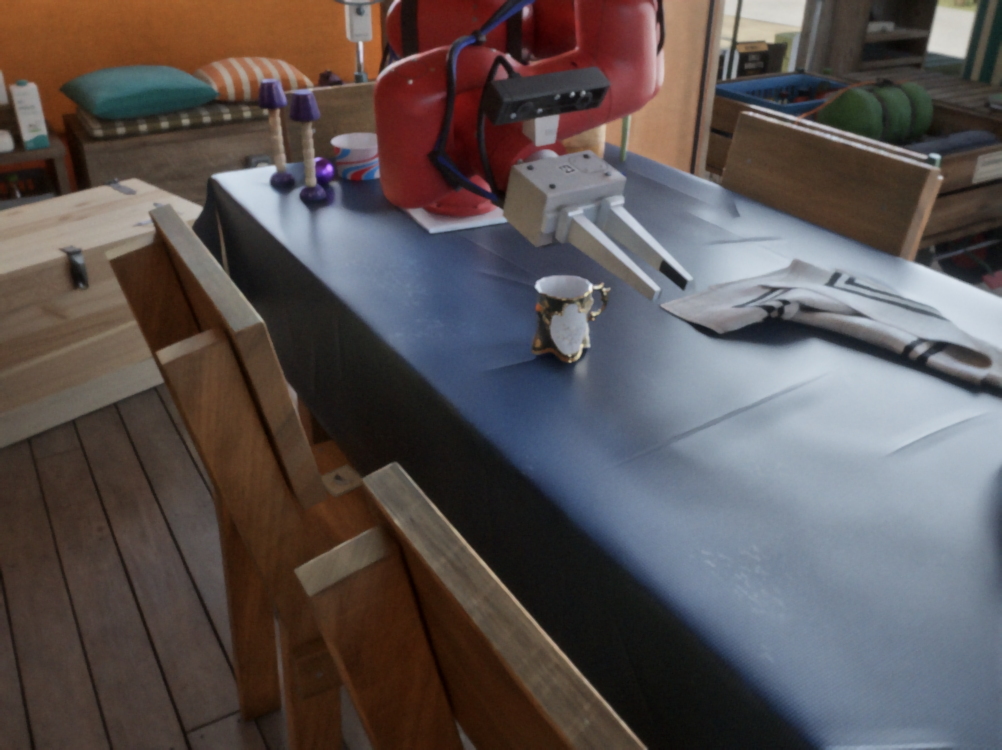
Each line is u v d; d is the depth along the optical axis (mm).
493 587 523
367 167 1497
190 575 1798
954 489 775
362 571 576
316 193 1412
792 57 5438
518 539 819
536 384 924
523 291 1124
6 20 2991
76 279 2121
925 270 1194
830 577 677
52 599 1713
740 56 5155
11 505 1962
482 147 825
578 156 835
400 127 819
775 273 1181
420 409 947
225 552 1303
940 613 644
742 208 1404
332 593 570
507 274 1170
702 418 871
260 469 924
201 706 1501
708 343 1008
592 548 711
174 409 2317
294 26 3512
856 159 1371
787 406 893
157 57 3301
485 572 534
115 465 2098
